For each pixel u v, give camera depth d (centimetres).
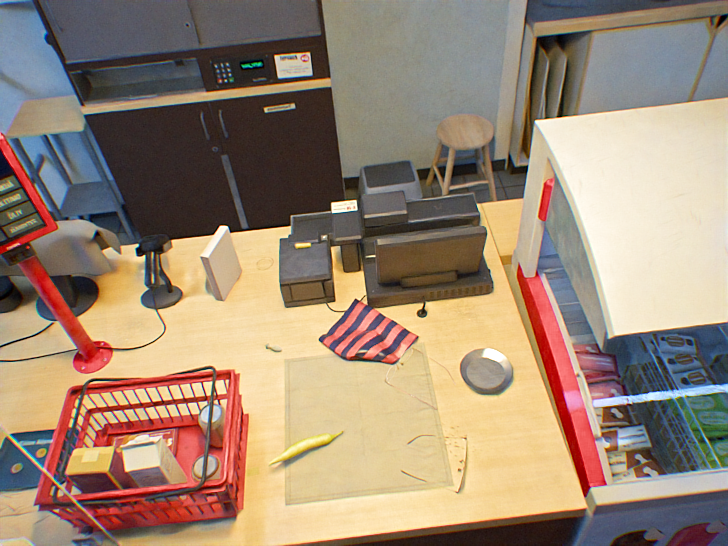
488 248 190.5
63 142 322.9
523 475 140.4
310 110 280.0
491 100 329.1
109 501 124.4
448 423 150.7
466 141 308.6
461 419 151.1
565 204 139.2
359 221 180.1
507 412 151.5
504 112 333.9
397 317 174.4
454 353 164.6
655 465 170.5
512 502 136.4
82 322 181.7
